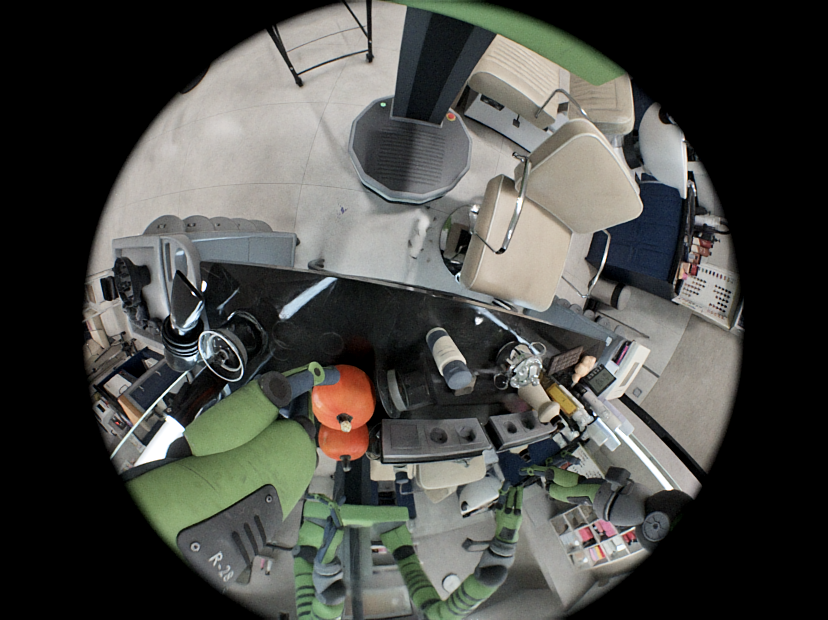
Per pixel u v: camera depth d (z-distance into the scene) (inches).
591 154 9.31
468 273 27.47
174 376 34.18
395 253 42.80
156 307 8.21
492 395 18.11
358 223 38.19
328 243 38.92
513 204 22.33
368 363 13.64
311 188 32.25
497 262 25.87
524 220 23.55
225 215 28.87
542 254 26.40
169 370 34.48
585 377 21.00
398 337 13.06
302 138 25.73
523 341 15.40
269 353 11.89
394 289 11.49
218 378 8.59
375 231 39.70
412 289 12.11
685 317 21.73
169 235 6.28
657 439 13.44
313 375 4.48
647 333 36.68
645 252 27.35
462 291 49.97
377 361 13.69
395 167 26.02
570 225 22.62
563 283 54.49
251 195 28.95
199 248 10.71
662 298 30.82
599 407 16.48
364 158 24.37
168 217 7.36
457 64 8.39
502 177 20.45
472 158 34.08
